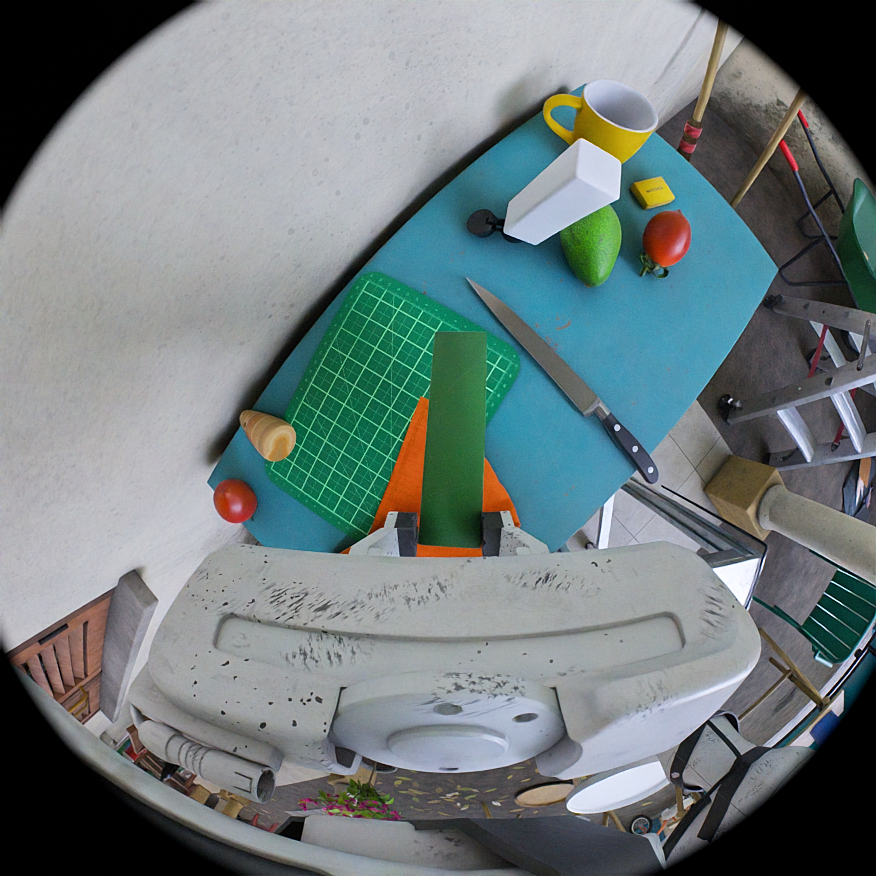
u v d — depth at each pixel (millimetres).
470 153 356
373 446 384
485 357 191
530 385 364
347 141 210
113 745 1004
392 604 94
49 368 120
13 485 115
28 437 121
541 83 289
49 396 130
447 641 83
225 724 53
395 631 84
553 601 93
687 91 711
